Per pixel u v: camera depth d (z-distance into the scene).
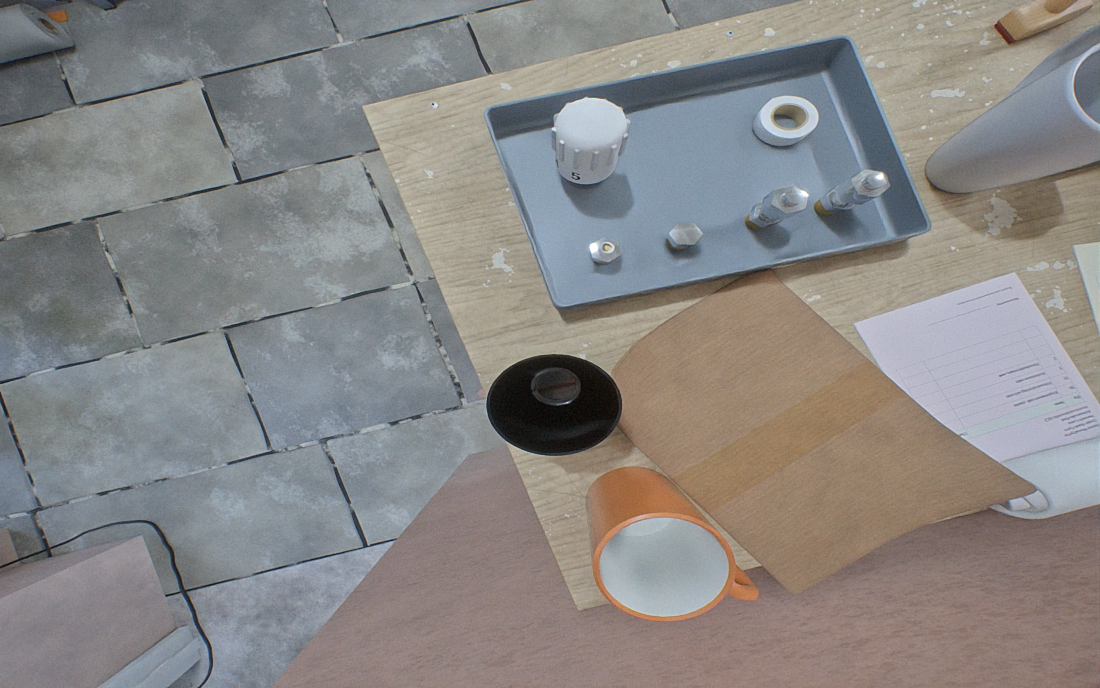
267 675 1.075
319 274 1.129
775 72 0.319
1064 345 0.312
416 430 1.106
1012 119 0.246
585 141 0.242
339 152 1.147
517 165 0.319
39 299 1.131
